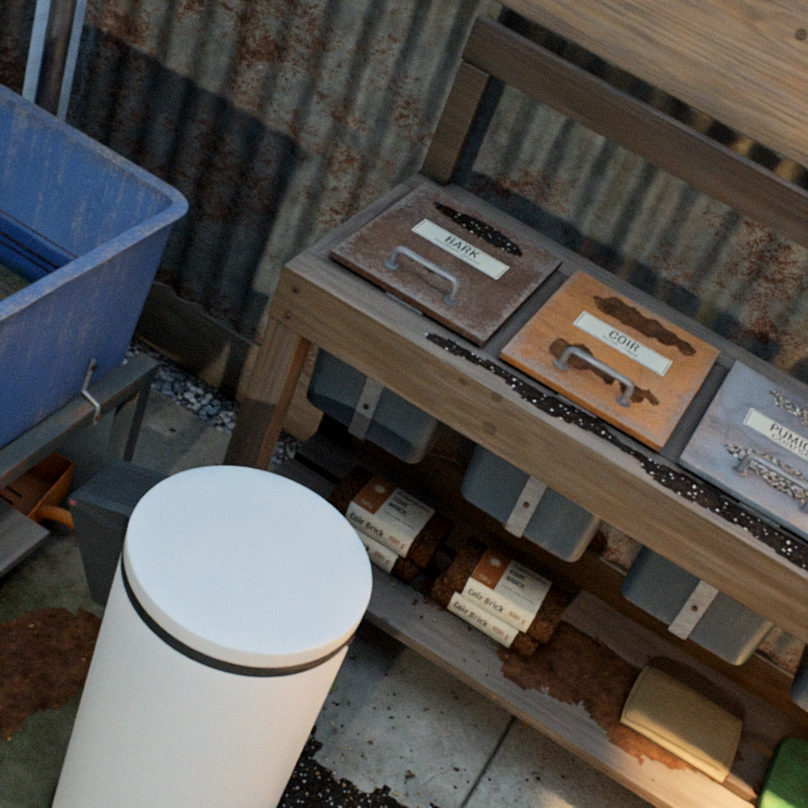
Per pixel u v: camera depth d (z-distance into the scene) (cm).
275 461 266.1
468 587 217.8
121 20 247.3
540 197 225.1
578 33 198.5
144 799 166.8
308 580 158.1
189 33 241.7
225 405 274.2
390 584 222.7
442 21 218.9
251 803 171.1
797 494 178.6
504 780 224.4
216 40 238.9
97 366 196.5
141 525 156.5
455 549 234.7
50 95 255.0
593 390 181.2
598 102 198.1
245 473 169.2
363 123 234.2
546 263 203.5
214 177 252.5
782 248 210.1
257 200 251.6
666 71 195.3
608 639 230.5
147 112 253.4
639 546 249.2
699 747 215.7
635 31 194.6
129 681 157.9
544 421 175.3
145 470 165.9
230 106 243.7
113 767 166.7
